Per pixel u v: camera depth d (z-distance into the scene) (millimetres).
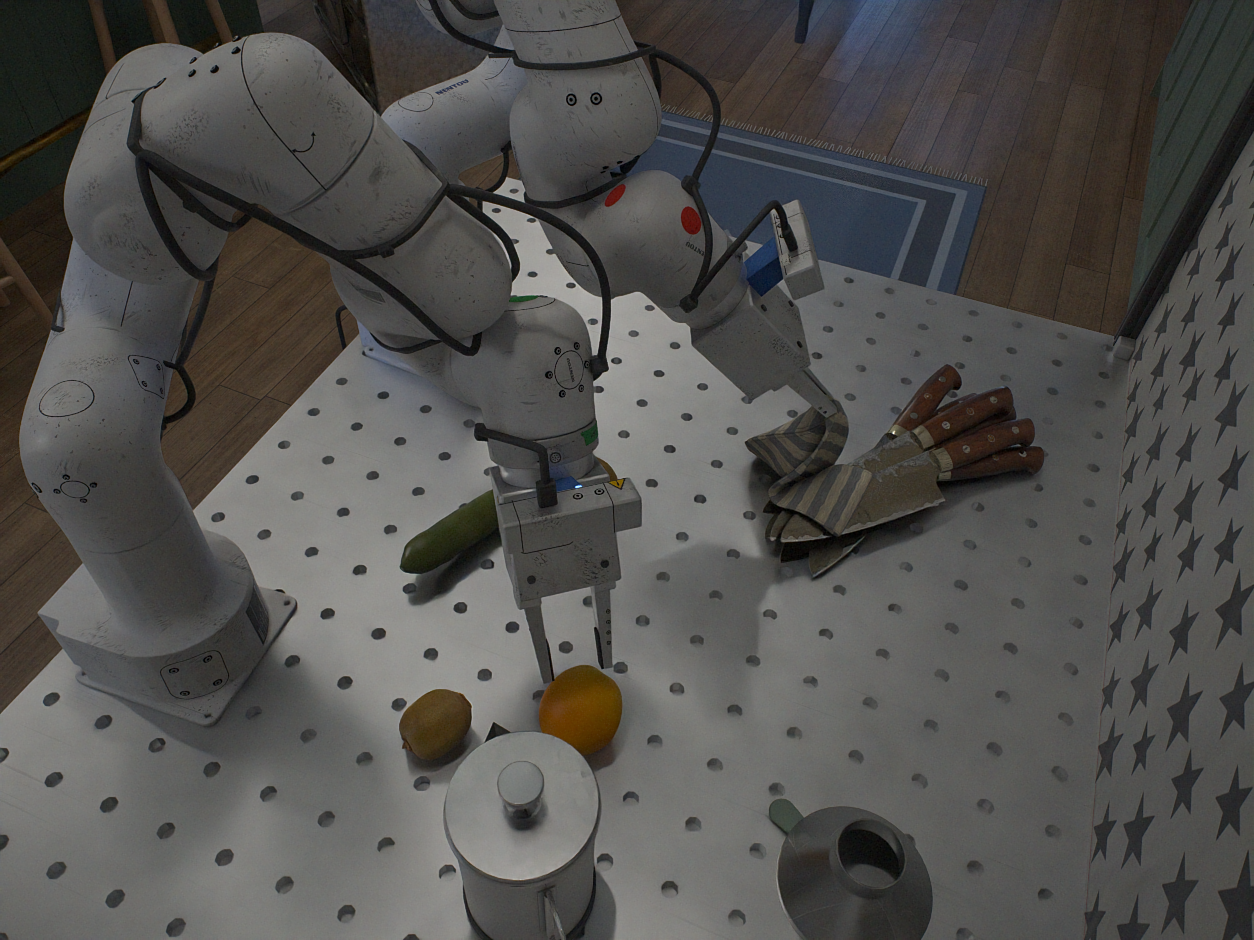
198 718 781
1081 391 1093
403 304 553
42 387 635
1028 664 853
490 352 632
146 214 498
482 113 919
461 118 907
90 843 719
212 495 941
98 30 2257
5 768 754
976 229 2620
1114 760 750
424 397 1044
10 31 2341
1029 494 987
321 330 2236
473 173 2702
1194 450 801
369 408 1029
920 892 697
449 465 980
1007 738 805
